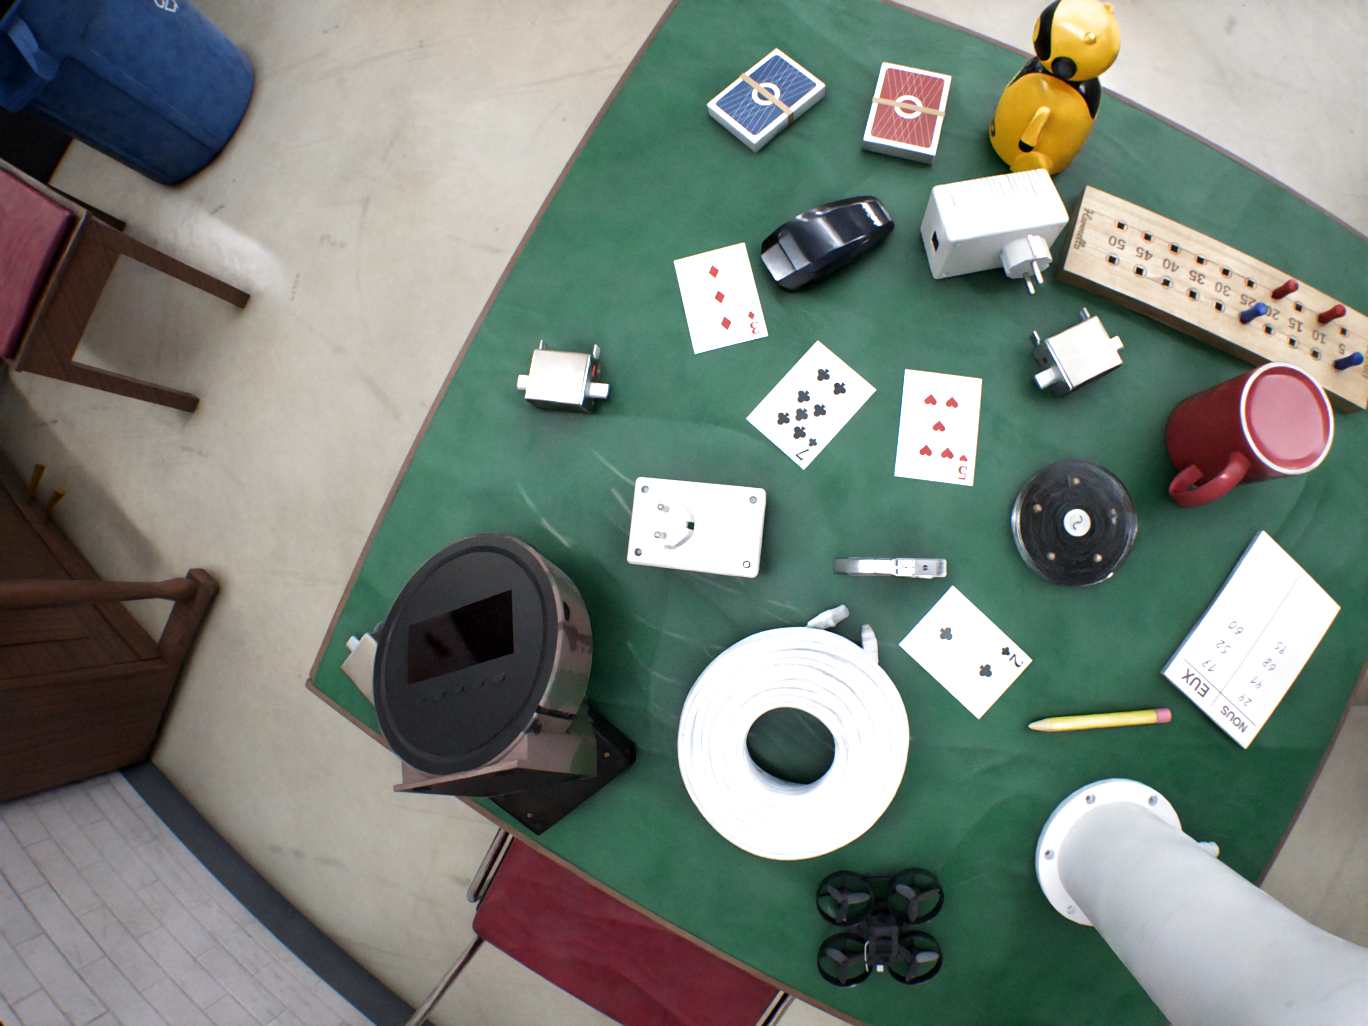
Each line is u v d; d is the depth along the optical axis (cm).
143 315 151.3
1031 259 43.5
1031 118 42.5
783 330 50.9
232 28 156.0
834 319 50.3
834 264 48.4
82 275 102.7
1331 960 20.0
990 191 43.2
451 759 39.0
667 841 49.6
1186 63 114.0
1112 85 116.4
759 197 51.9
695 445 51.4
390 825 129.7
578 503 52.5
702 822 49.3
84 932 91.9
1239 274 43.6
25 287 94.3
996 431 47.9
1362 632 41.9
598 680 51.3
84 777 119.4
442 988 71.3
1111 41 34.5
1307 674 42.6
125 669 121.3
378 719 42.8
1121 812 41.5
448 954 126.0
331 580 135.4
